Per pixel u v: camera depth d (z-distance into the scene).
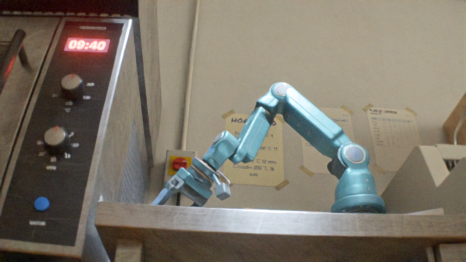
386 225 0.672
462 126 1.597
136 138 1.072
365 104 1.782
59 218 0.629
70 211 0.638
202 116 1.667
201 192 0.931
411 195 1.112
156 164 1.528
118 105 0.825
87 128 0.727
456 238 0.675
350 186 0.894
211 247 0.687
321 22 2.058
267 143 1.621
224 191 0.868
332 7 2.136
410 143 1.685
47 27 0.863
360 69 1.898
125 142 0.923
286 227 0.656
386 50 1.991
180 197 1.463
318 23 2.051
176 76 1.772
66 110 0.745
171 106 1.681
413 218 0.683
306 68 1.867
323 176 1.563
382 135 1.694
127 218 0.640
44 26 0.864
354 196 0.865
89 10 1.285
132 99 0.979
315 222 0.665
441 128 1.749
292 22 2.035
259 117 1.006
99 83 0.786
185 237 0.657
